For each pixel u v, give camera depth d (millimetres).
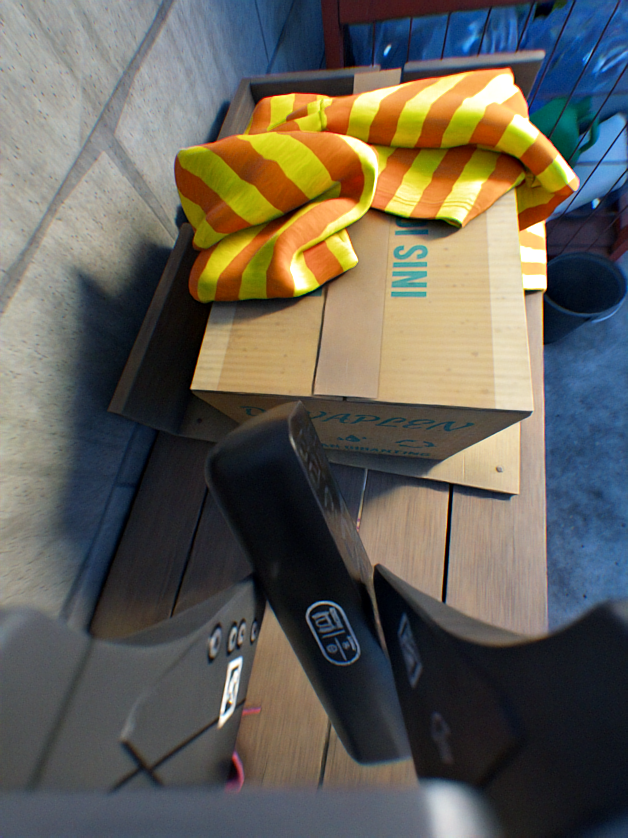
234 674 84
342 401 213
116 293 391
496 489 376
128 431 442
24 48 268
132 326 423
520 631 340
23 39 267
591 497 1015
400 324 220
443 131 241
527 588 351
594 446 1060
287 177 216
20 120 272
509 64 438
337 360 218
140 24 371
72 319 341
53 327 323
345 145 210
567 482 1039
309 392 214
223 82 540
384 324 222
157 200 434
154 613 404
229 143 229
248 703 358
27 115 276
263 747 343
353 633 103
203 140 510
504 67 442
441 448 323
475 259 227
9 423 297
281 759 338
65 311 333
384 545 387
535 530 367
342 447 394
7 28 256
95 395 383
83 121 323
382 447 359
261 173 218
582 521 998
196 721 61
